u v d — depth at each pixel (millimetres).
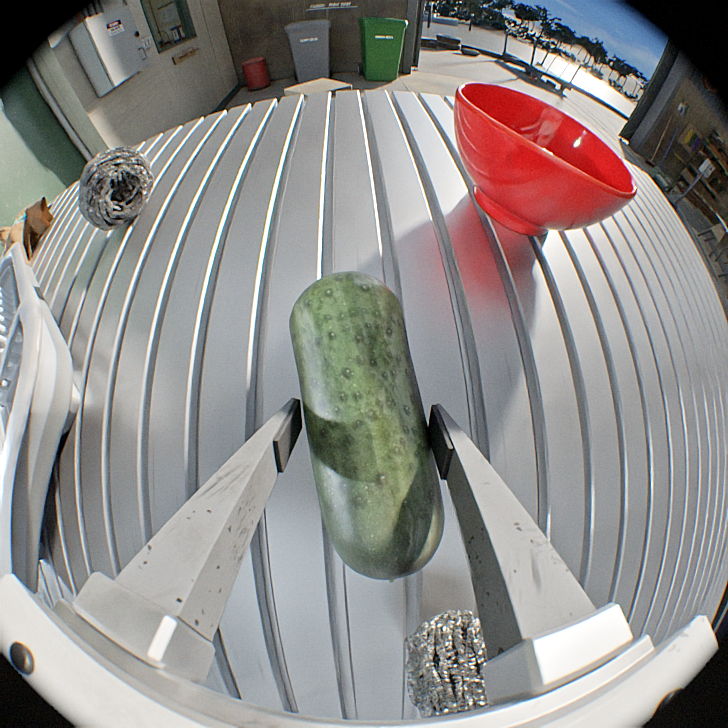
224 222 191
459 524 70
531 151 96
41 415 91
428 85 2037
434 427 107
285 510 132
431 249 176
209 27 955
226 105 1962
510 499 60
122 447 139
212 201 197
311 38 1392
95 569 109
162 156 237
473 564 55
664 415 139
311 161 208
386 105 250
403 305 164
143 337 161
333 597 127
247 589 117
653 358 153
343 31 1541
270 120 244
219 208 193
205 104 1588
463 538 65
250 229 184
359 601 117
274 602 116
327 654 105
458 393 148
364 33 1368
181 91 1174
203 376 152
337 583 130
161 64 781
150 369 159
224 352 156
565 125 131
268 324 161
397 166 204
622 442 139
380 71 1886
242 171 211
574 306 165
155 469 136
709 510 102
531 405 158
